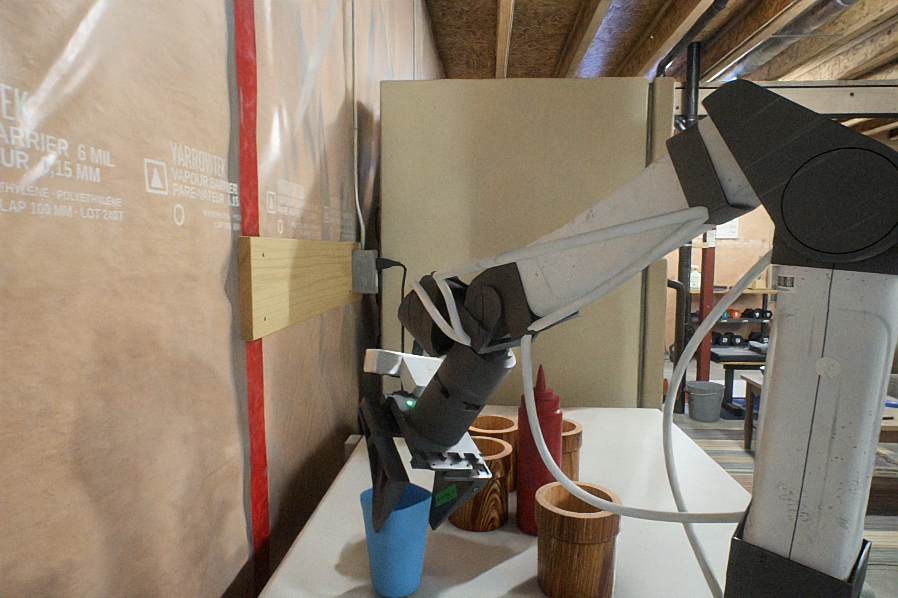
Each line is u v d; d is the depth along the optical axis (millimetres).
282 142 916
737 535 372
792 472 334
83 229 469
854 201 287
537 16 3525
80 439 464
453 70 4599
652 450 1001
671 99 1330
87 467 471
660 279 1369
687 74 3993
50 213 434
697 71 3964
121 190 520
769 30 3123
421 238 1393
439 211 1384
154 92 580
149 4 586
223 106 708
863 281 296
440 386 522
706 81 4073
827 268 307
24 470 414
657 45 3455
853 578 316
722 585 599
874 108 4035
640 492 827
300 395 1037
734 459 3291
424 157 1374
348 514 755
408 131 1371
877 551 2291
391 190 1386
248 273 756
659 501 798
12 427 399
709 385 4193
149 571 561
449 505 575
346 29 1335
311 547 671
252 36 786
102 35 494
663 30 3426
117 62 518
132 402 538
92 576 478
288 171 953
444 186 1378
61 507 447
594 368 1399
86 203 473
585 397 1407
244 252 754
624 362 1393
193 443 660
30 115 414
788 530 335
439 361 639
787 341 329
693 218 343
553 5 3365
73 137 454
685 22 3019
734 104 322
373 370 590
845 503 317
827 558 321
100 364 488
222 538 712
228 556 728
